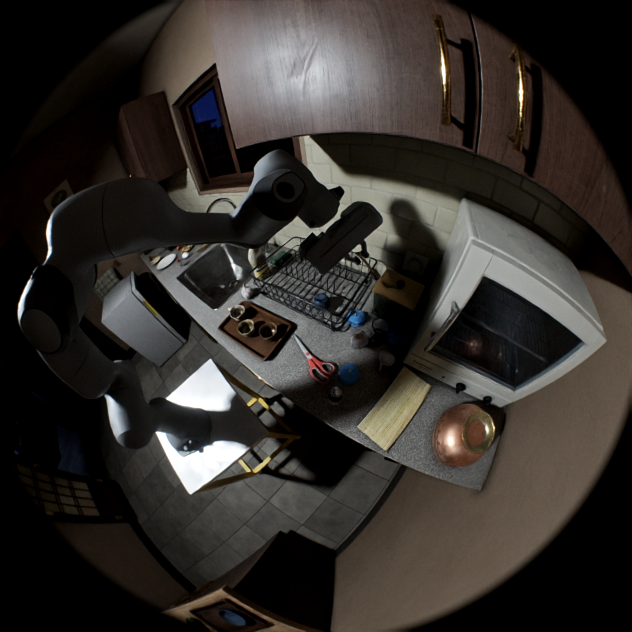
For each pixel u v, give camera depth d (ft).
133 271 4.476
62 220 0.249
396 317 1.987
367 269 2.656
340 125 0.688
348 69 0.398
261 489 2.996
